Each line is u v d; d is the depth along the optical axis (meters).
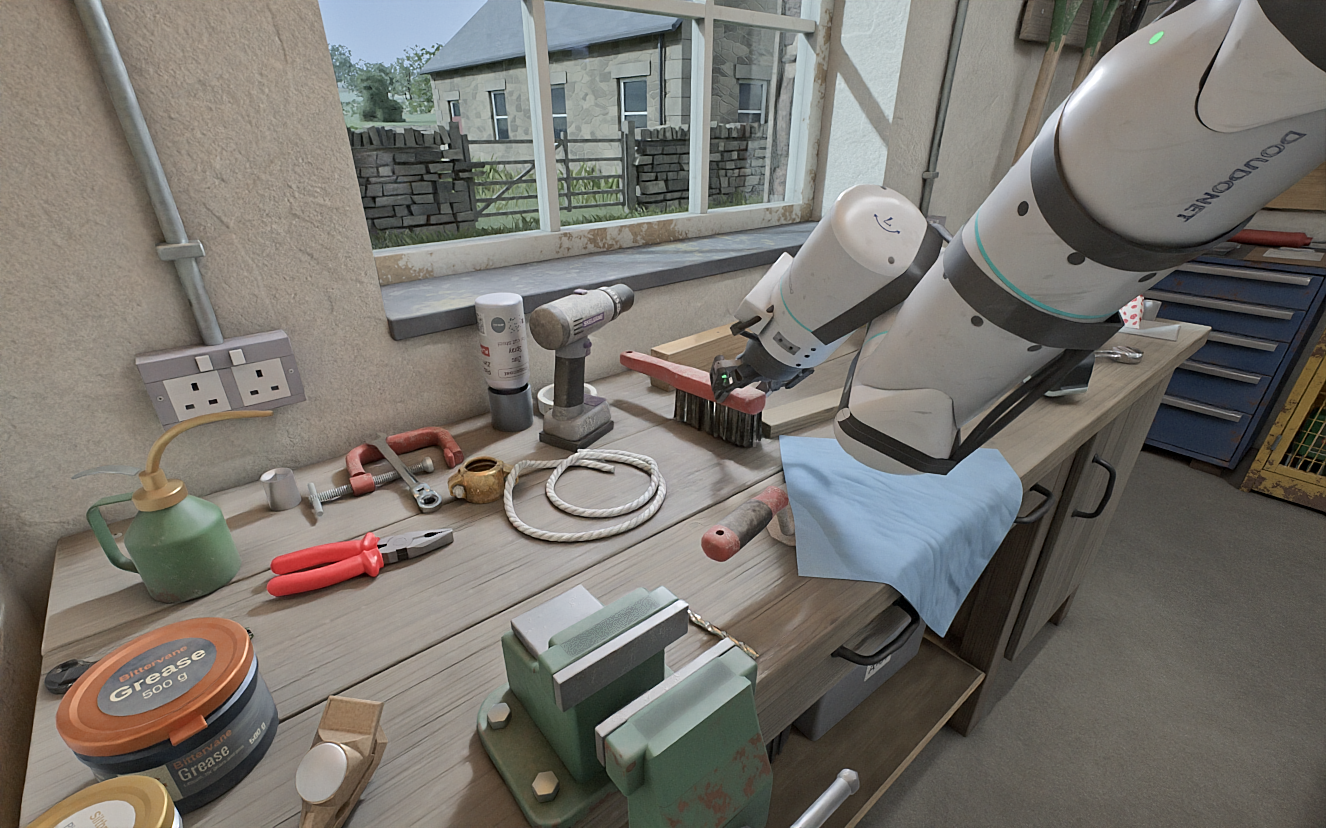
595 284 1.010
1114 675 1.584
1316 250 2.338
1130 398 1.066
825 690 0.709
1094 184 0.291
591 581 0.614
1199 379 2.399
